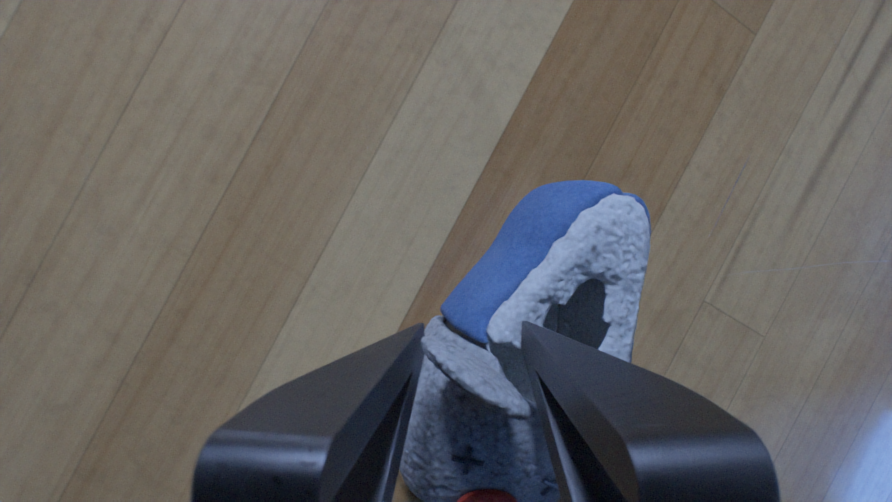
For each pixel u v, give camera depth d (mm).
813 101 229
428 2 187
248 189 180
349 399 86
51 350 172
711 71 216
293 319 189
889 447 263
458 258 200
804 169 232
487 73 195
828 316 244
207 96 174
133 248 174
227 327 184
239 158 179
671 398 81
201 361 183
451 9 189
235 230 181
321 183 186
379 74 186
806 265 238
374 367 103
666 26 209
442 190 196
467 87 194
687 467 66
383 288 195
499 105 197
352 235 190
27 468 174
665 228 219
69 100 165
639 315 221
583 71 204
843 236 241
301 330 190
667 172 217
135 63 168
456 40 191
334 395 88
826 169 235
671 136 215
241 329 185
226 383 186
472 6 191
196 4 170
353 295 193
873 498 264
